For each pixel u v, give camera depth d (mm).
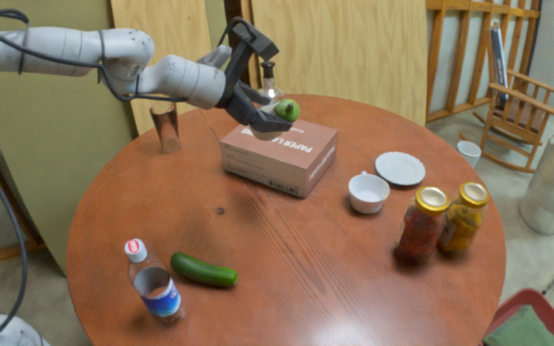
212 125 1210
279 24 1561
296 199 905
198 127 1203
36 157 1342
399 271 709
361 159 1032
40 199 1429
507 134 2735
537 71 3315
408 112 2162
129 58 451
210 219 855
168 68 513
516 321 1318
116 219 853
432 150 1062
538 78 3336
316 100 1336
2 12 286
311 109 1280
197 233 818
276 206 887
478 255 718
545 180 1691
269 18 1528
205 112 1287
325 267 732
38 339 349
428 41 2503
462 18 2498
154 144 1129
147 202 906
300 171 857
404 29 1882
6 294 1529
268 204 893
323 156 927
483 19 2646
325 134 958
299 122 1012
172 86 526
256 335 606
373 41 1824
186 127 1207
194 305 659
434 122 2953
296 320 631
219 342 592
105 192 940
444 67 2766
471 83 3098
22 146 1284
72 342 1368
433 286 667
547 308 1303
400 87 2046
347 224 830
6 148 1242
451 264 708
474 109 3182
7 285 1584
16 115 1212
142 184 966
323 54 1728
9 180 1600
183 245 788
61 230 1551
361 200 820
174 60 519
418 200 640
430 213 623
